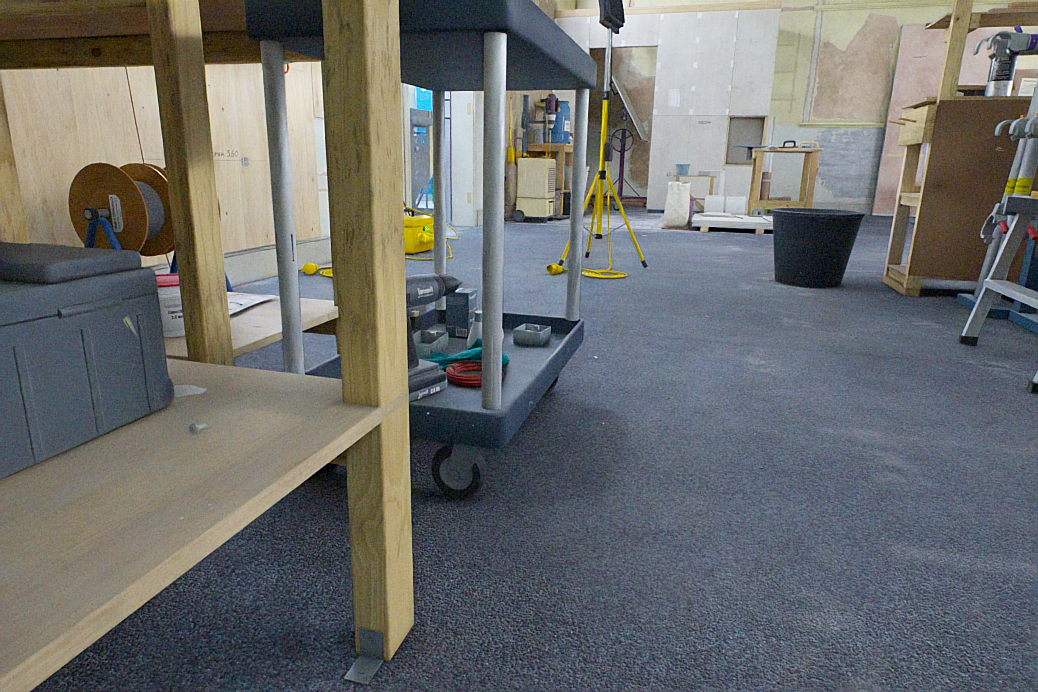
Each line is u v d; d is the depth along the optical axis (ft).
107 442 1.914
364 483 2.328
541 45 3.363
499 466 4.155
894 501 3.810
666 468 4.173
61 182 7.151
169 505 1.572
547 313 8.515
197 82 3.539
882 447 4.557
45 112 6.909
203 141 3.620
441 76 4.436
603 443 4.532
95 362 1.897
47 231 7.049
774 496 3.841
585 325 7.908
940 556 3.270
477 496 3.773
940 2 27.049
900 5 27.475
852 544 3.361
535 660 2.529
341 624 2.705
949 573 3.132
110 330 1.936
